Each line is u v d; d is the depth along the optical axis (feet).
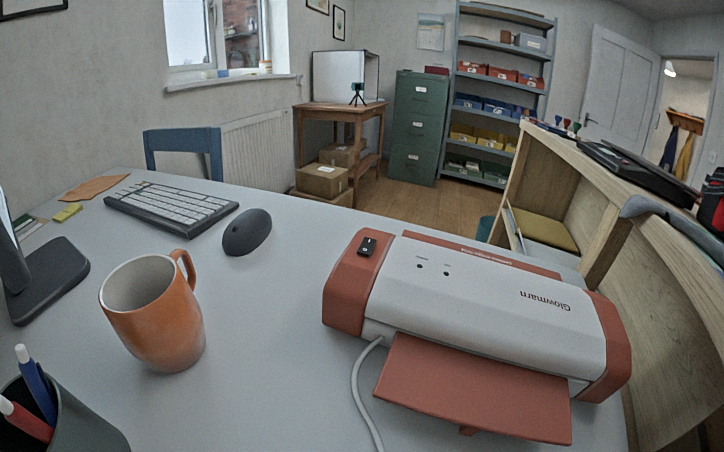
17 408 0.211
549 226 2.637
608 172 0.911
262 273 1.122
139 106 2.850
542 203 2.986
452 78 6.437
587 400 0.465
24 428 0.213
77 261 1.120
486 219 4.494
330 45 6.715
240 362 0.772
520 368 0.559
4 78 1.228
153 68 2.798
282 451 0.548
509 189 3.100
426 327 0.661
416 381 0.585
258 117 4.744
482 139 6.991
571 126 5.781
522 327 0.571
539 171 2.812
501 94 6.690
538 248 2.266
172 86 3.090
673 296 0.719
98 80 2.214
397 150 7.776
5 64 1.171
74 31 1.673
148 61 2.688
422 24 6.667
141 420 0.579
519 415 0.451
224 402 0.658
